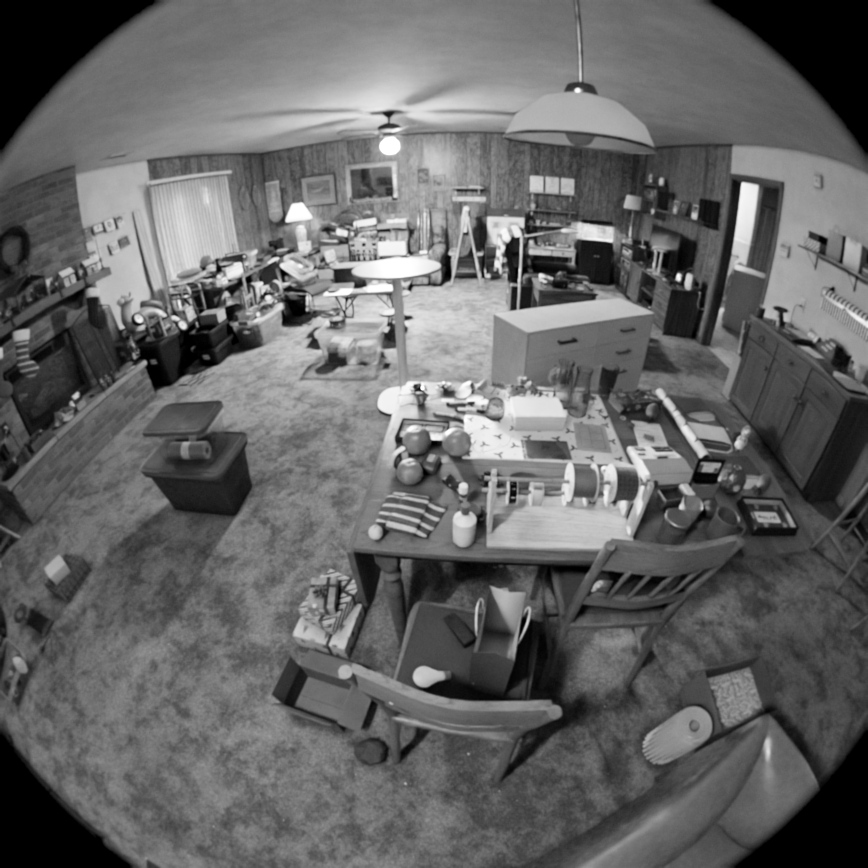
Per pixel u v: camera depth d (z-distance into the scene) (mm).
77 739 1010
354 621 1593
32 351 2165
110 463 2646
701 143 3364
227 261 4565
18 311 1925
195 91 1592
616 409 1641
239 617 1684
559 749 1201
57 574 1590
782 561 1744
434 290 5852
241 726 1266
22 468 1966
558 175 5565
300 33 1151
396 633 1505
